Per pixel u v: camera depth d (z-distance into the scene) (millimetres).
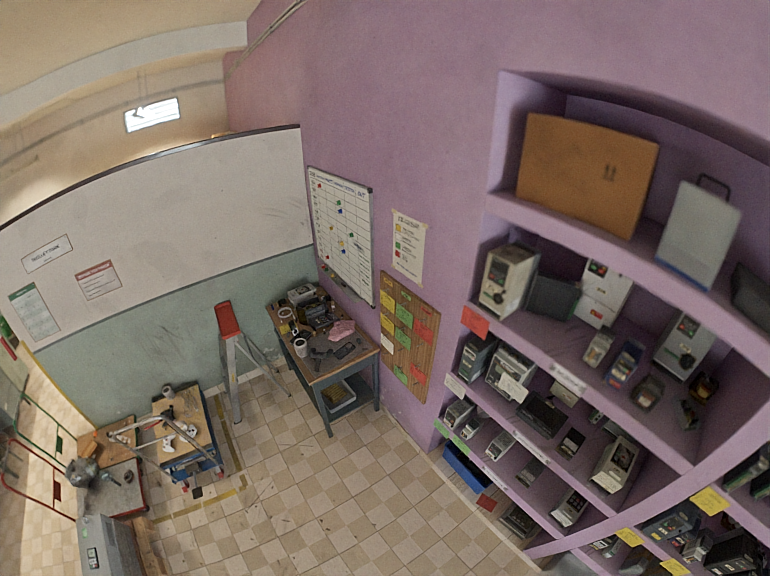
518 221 770
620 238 597
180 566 1102
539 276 917
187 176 1507
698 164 542
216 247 1848
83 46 1015
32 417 1612
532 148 700
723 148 435
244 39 2164
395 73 918
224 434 2077
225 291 2044
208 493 1637
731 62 160
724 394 470
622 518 643
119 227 1360
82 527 787
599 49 387
